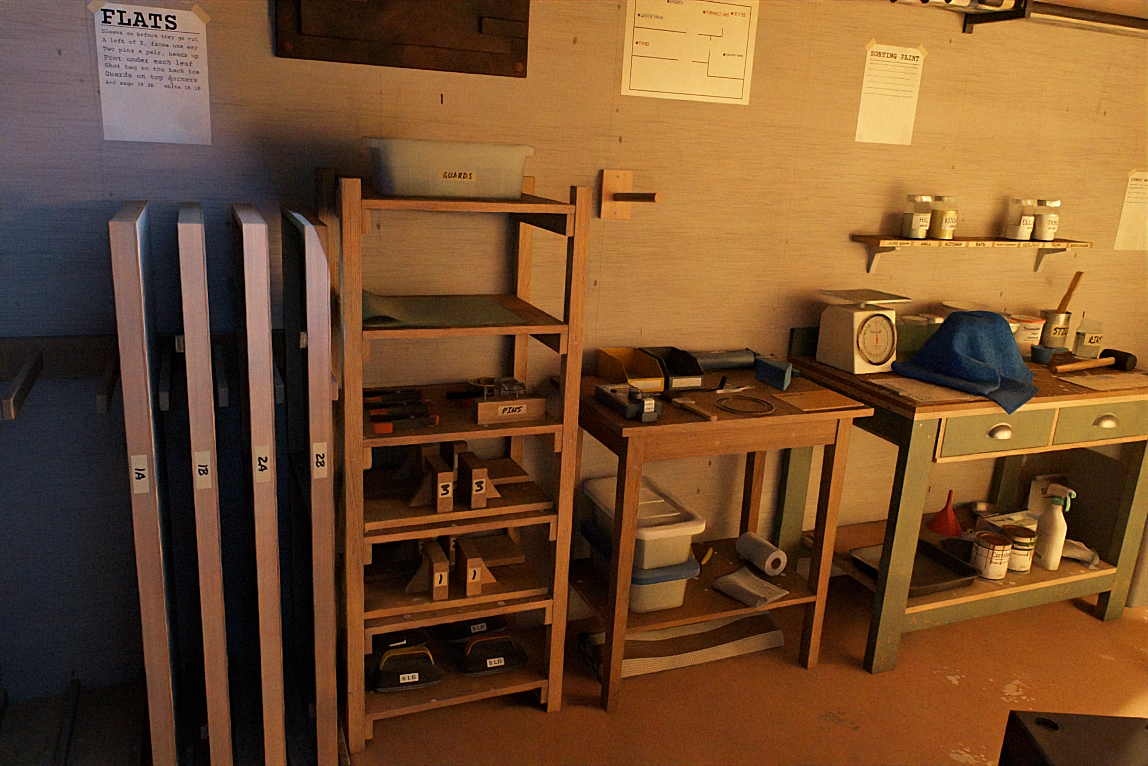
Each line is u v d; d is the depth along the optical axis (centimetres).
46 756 199.1
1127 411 268.7
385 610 208.7
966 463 324.8
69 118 189.1
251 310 164.8
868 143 270.1
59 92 187.2
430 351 234.1
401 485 222.3
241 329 207.0
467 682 224.5
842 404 234.6
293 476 220.6
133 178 196.8
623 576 221.7
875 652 253.9
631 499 216.4
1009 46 280.9
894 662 258.2
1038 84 289.7
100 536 214.5
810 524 303.1
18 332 196.2
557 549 218.0
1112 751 169.3
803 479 290.4
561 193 236.4
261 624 182.2
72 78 187.4
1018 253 306.6
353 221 178.1
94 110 190.5
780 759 218.1
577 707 233.4
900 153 275.8
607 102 234.5
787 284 272.6
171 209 201.3
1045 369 281.5
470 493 210.6
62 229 194.1
